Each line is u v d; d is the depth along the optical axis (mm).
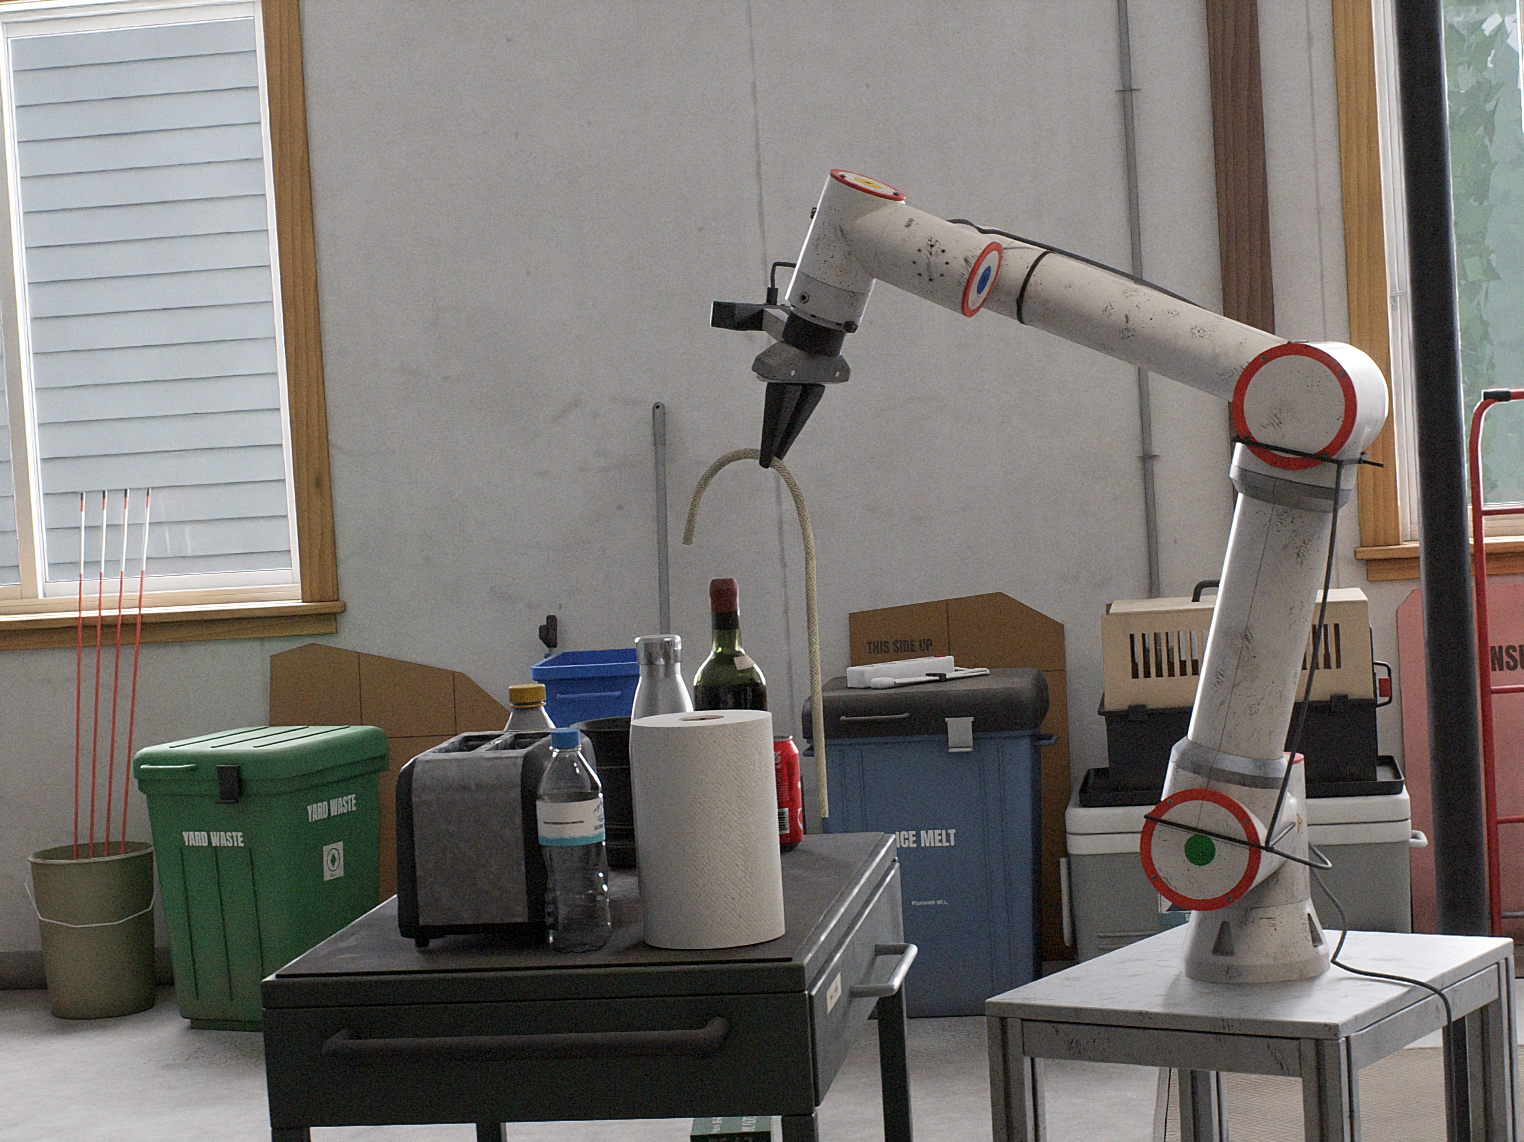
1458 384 4525
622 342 7146
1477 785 4558
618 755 3399
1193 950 3148
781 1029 2813
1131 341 3139
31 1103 6180
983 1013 6468
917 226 3112
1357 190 6867
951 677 6606
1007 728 6376
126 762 7385
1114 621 6407
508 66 7142
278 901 6690
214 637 7316
